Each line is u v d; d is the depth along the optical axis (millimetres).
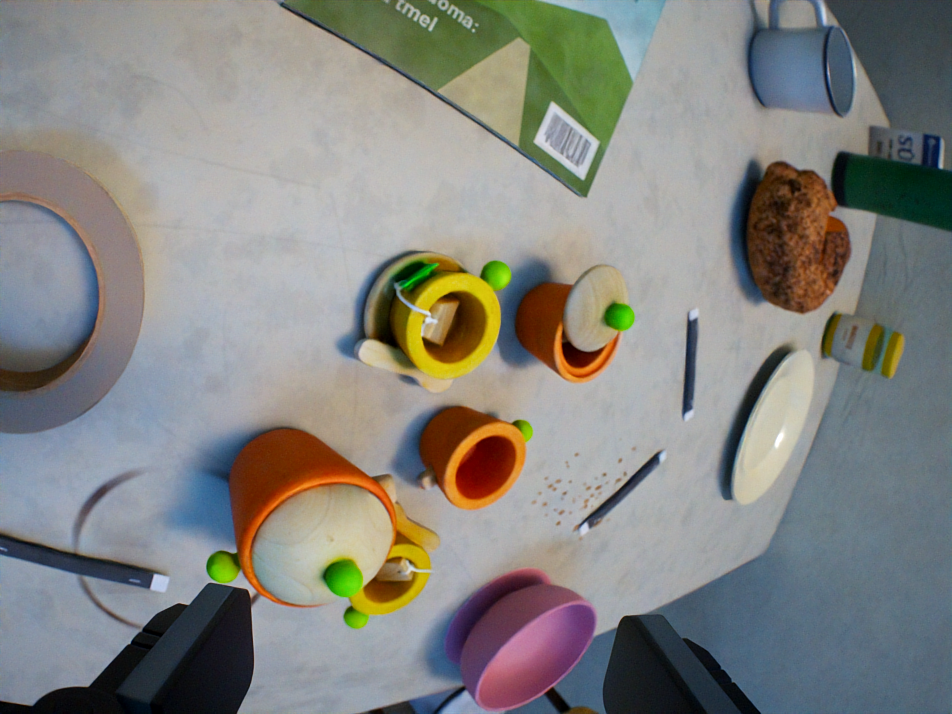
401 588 304
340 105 227
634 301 381
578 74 285
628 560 512
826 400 748
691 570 628
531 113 277
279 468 216
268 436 250
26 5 135
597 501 439
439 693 1150
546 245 319
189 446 240
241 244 225
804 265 391
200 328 227
